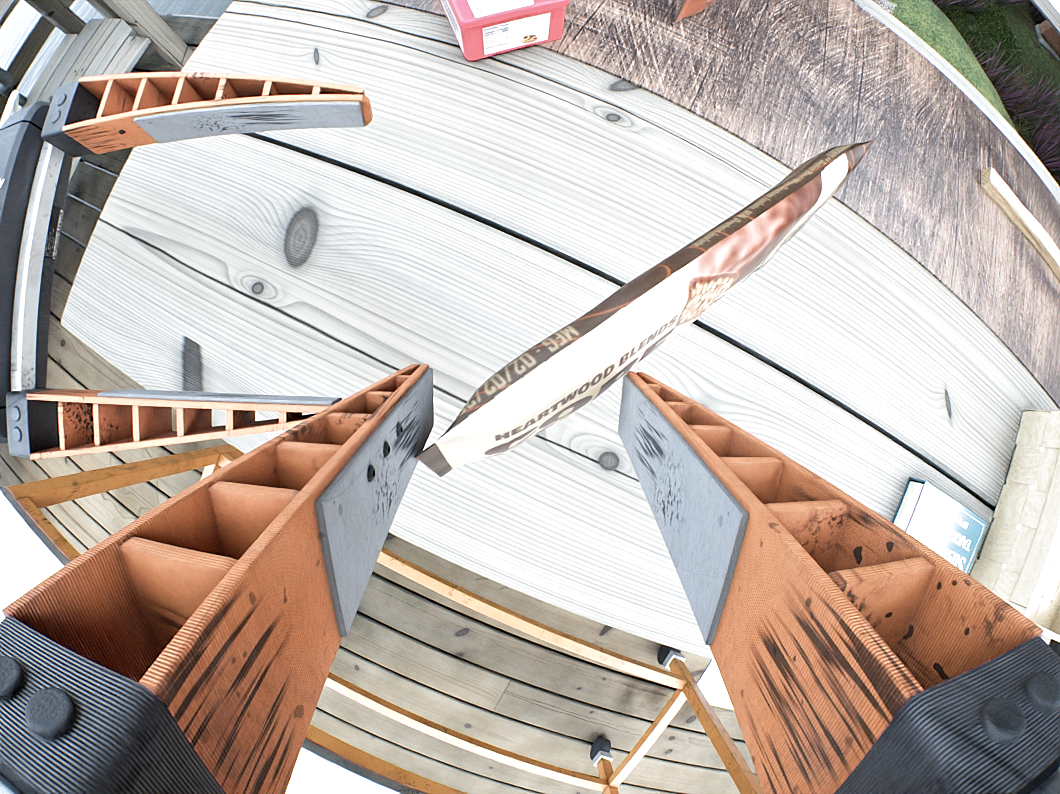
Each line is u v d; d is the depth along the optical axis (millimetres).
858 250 324
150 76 99
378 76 314
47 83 777
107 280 307
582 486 319
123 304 308
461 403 316
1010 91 1170
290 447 65
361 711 1107
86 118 102
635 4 316
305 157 313
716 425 83
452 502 316
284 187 312
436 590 909
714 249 118
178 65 952
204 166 310
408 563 918
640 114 319
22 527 343
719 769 1144
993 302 327
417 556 1111
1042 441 293
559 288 318
